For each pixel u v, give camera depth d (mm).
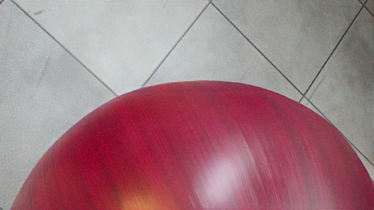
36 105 1247
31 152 1230
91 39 1316
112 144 105
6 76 1230
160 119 107
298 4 1565
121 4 1357
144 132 105
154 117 108
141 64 1358
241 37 1479
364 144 1595
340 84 1588
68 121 1271
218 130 104
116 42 1340
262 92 117
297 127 110
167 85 119
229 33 1466
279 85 1507
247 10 1497
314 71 1558
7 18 1246
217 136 104
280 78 1511
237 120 107
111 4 1347
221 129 105
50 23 1283
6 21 1244
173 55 1394
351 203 108
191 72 1408
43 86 1258
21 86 1239
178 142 103
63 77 1279
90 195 101
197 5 1439
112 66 1328
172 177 99
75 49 1298
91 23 1321
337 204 105
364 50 1638
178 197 97
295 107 116
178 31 1408
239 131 105
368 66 1636
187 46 1413
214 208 96
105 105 117
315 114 119
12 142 1217
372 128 1613
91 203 100
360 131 1595
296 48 1544
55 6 1292
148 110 109
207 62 1429
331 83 1576
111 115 111
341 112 1577
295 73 1532
